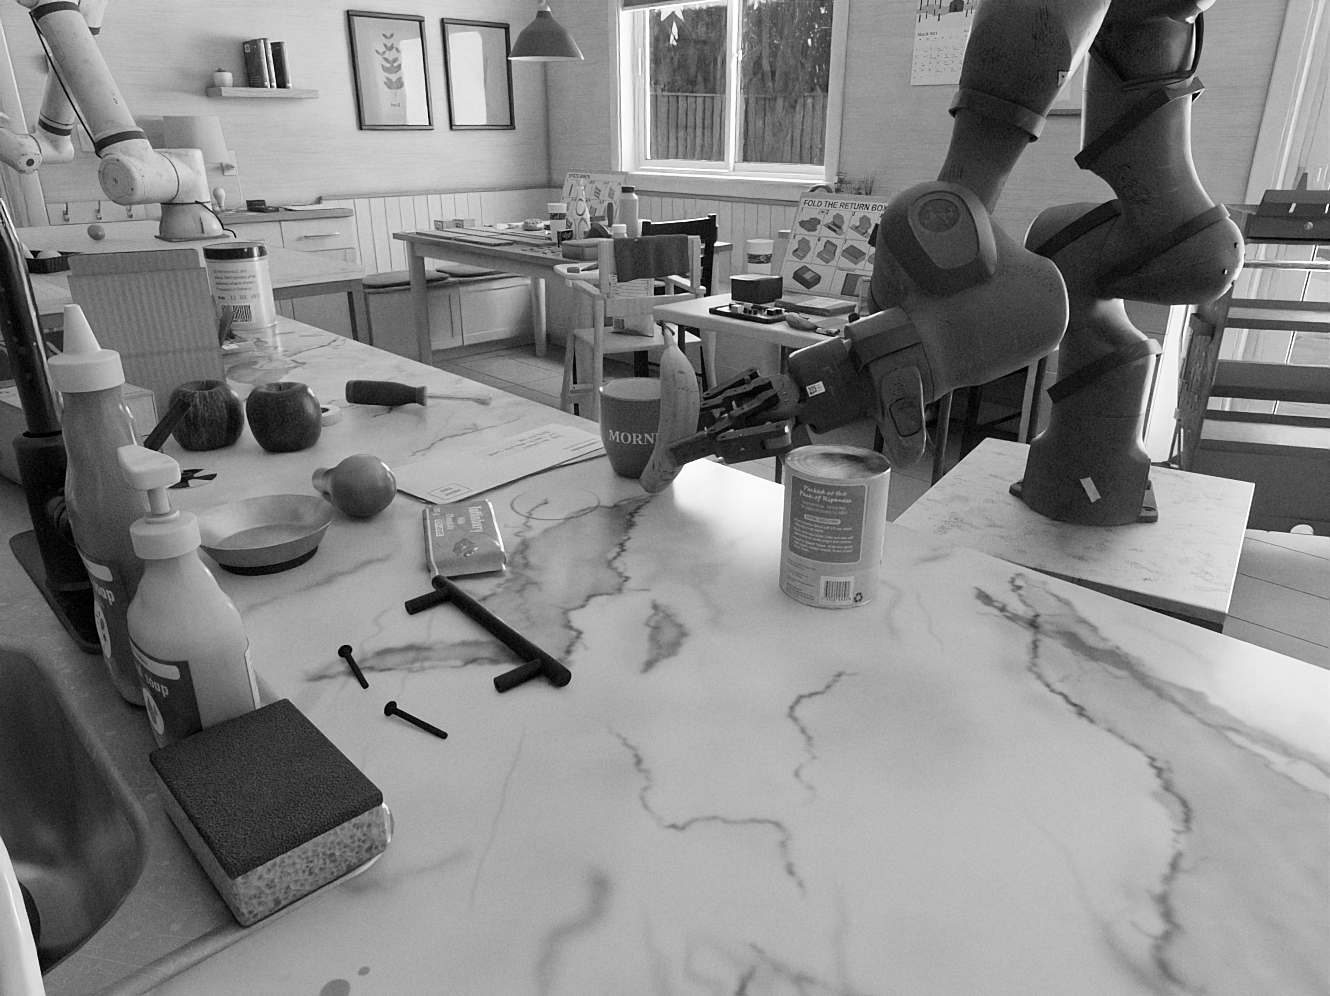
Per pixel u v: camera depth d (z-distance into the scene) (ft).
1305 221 8.044
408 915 1.350
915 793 1.597
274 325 5.358
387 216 17.121
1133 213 3.406
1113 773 1.646
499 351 18.048
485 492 2.911
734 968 1.265
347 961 1.276
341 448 3.310
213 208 13.961
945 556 2.477
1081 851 1.469
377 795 1.407
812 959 1.279
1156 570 3.484
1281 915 1.350
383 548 2.525
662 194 17.011
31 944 0.457
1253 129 10.275
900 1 12.865
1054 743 1.726
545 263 12.428
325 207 15.404
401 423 3.588
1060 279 2.456
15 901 0.472
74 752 1.865
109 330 3.355
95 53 9.544
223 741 1.532
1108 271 3.544
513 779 1.632
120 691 1.831
